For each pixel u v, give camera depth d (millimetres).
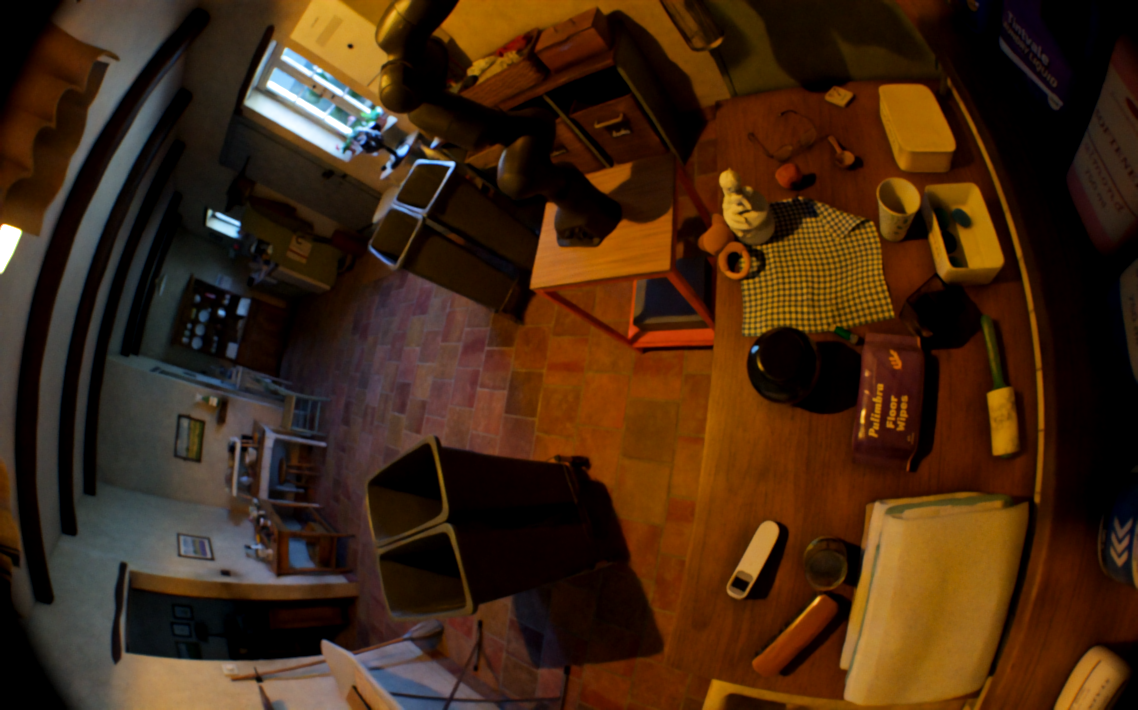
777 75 732
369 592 2541
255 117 1973
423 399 2660
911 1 245
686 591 613
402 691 1449
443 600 1263
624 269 1023
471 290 1955
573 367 2015
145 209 1827
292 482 3249
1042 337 160
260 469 2809
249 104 1837
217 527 2356
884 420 476
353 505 2923
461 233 1906
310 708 1008
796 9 537
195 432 2644
